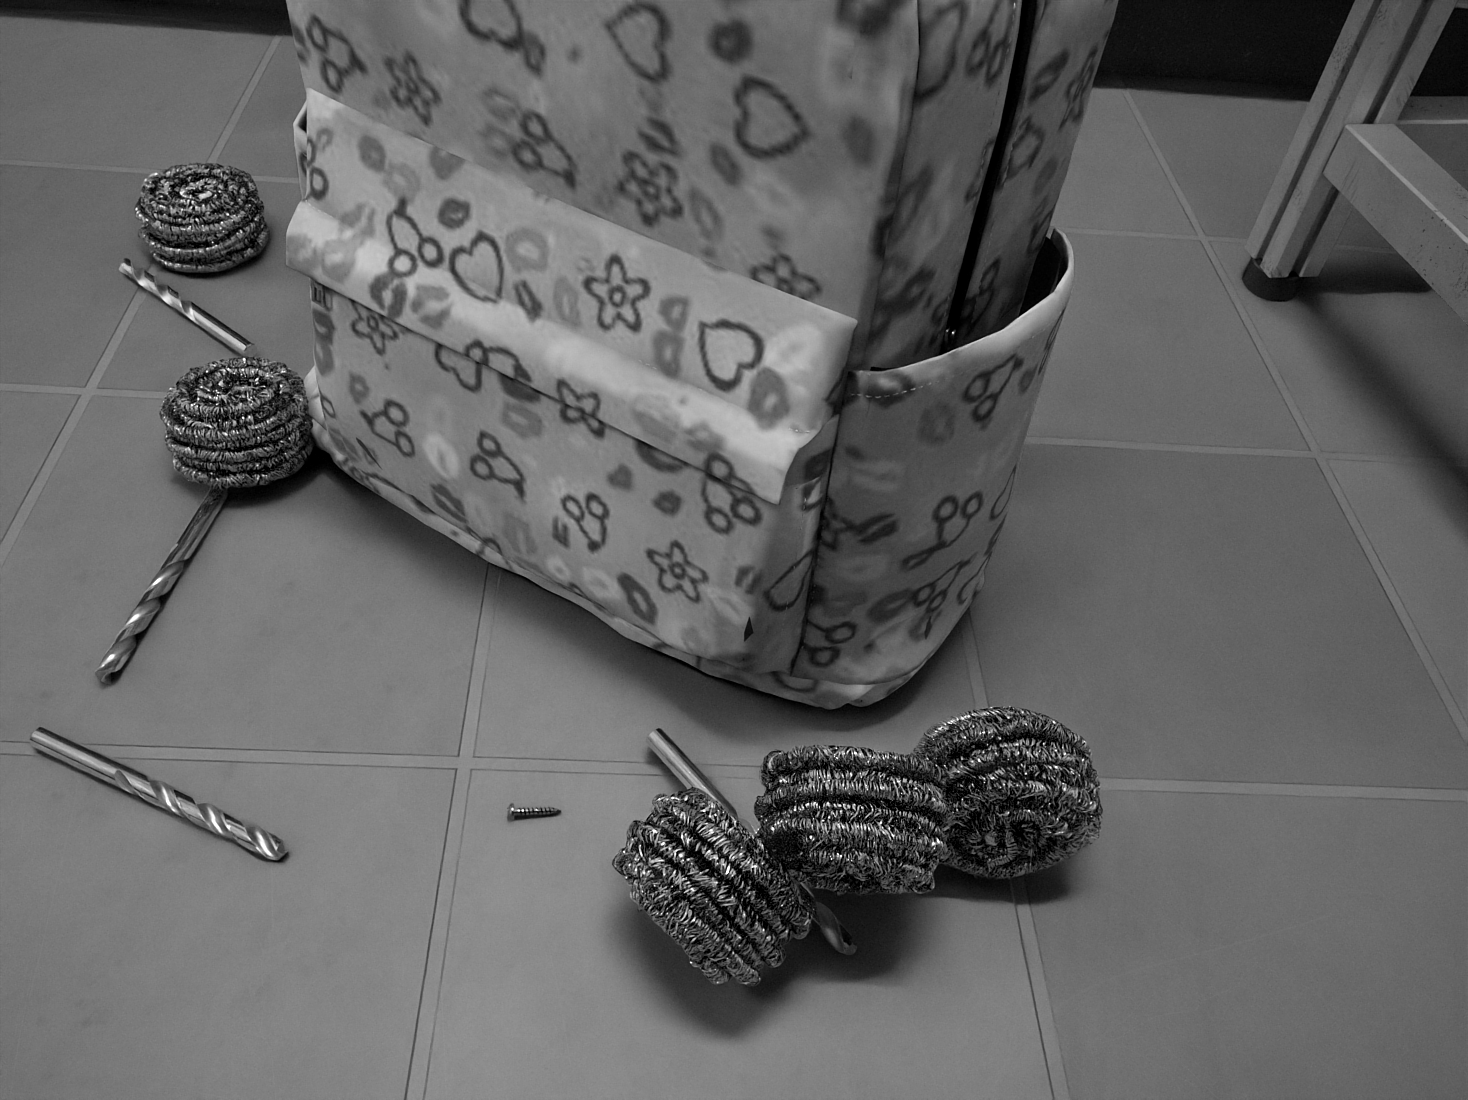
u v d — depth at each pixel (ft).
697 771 1.826
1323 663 2.143
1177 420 2.586
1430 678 2.139
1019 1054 1.621
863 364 1.507
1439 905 1.827
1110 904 1.784
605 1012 1.615
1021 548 2.282
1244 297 2.936
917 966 1.694
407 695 1.941
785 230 1.425
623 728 1.930
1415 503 2.461
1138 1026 1.660
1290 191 2.802
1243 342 2.805
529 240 1.622
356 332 1.868
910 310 1.505
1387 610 2.246
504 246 1.646
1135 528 2.344
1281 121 3.612
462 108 1.577
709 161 1.415
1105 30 1.512
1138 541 2.320
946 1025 1.640
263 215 2.739
